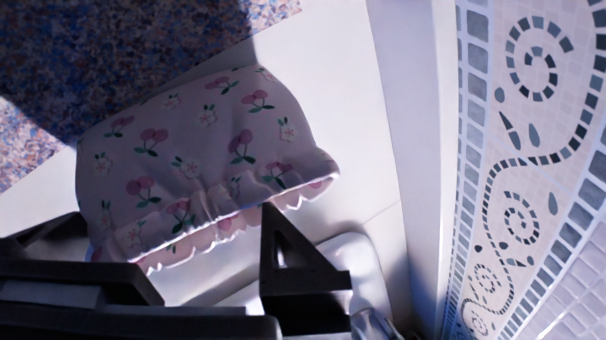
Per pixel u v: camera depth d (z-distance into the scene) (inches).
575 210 6.48
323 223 13.67
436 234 13.23
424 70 8.29
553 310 8.83
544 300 9.12
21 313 3.20
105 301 3.71
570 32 4.67
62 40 6.21
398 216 15.94
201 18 7.38
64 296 3.52
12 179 7.17
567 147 5.98
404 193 14.23
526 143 7.14
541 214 7.72
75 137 7.49
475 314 15.36
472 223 11.50
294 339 4.85
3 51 5.68
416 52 8.17
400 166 13.11
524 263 9.43
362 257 15.17
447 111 8.75
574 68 4.96
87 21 6.27
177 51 7.56
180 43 7.49
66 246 5.31
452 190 11.24
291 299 4.60
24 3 5.43
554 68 5.39
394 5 7.86
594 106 4.92
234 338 3.12
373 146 12.42
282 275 4.72
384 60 9.86
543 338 10.03
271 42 8.56
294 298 4.58
